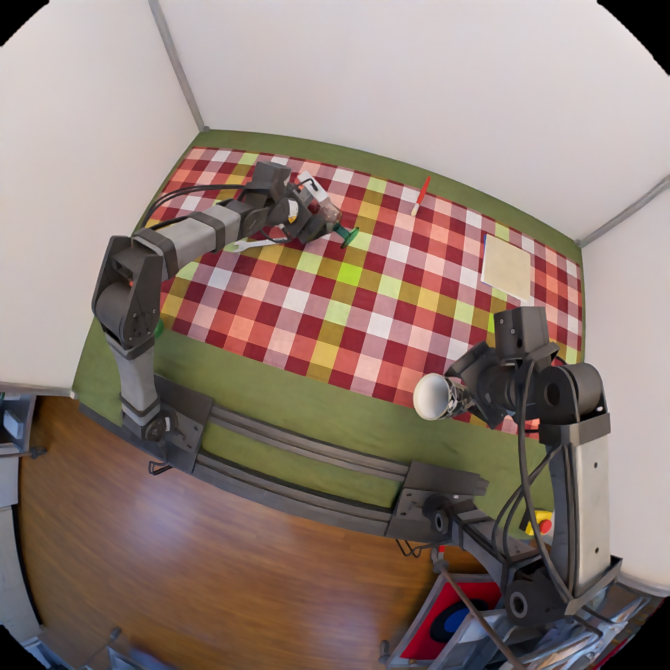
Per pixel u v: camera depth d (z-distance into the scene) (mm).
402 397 636
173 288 687
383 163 781
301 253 707
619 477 385
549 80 322
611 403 499
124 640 908
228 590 1104
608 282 591
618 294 543
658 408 332
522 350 273
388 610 1083
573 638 304
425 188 744
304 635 1039
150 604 1038
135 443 559
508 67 351
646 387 388
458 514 396
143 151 622
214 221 376
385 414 628
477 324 673
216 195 750
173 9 329
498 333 312
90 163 467
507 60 335
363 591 1118
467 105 504
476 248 720
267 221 513
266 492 551
